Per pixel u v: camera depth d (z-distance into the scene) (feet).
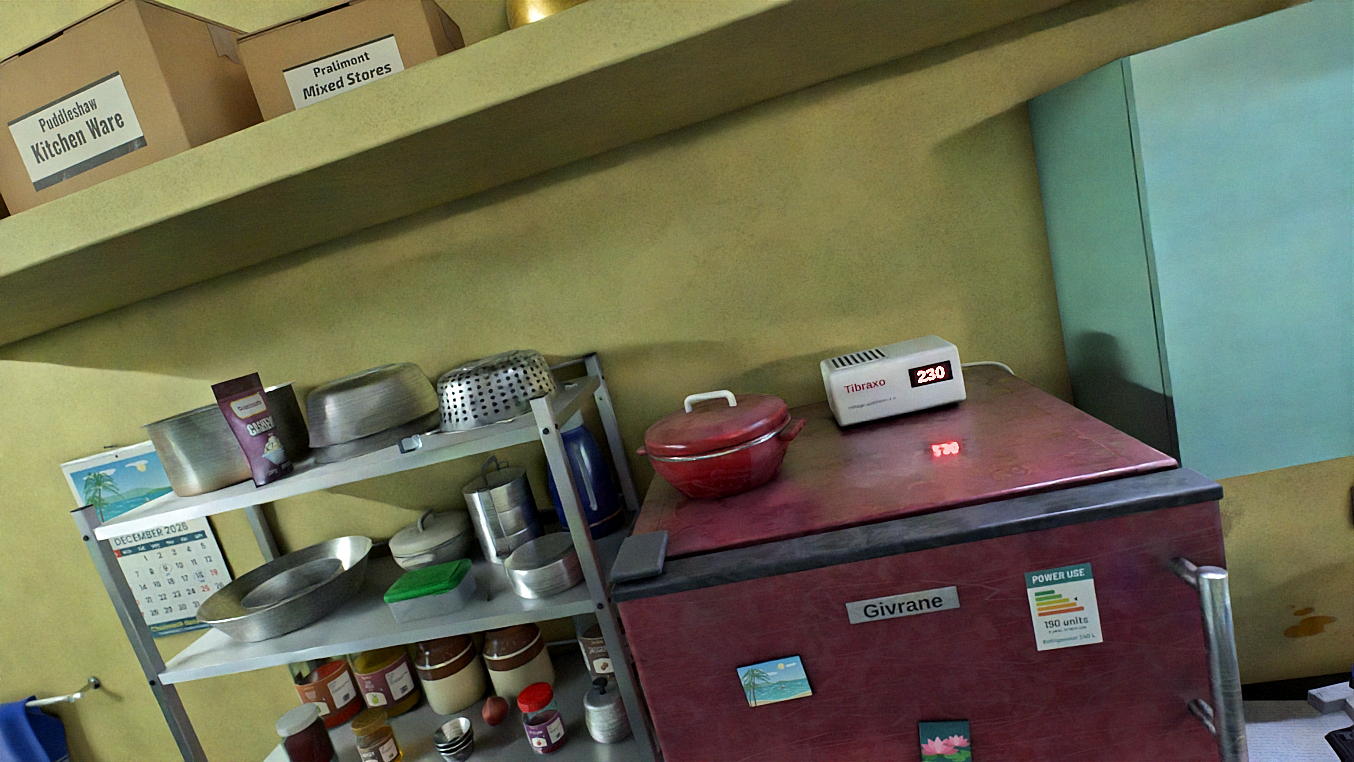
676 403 4.561
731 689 2.470
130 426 5.297
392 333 4.768
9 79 3.524
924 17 3.061
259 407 3.960
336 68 3.417
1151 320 3.115
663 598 2.429
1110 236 3.292
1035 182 3.919
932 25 3.266
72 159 3.557
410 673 4.978
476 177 3.864
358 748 4.290
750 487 2.996
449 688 4.709
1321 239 2.867
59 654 5.971
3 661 6.098
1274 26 2.724
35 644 5.988
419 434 4.063
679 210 4.268
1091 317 3.676
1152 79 2.830
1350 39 2.695
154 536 5.470
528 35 2.465
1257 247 2.910
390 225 4.589
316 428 4.002
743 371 4.439
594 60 2.449
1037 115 3.741
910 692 2.362
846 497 2.664
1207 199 2.898
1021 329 4.113
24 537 5.726
